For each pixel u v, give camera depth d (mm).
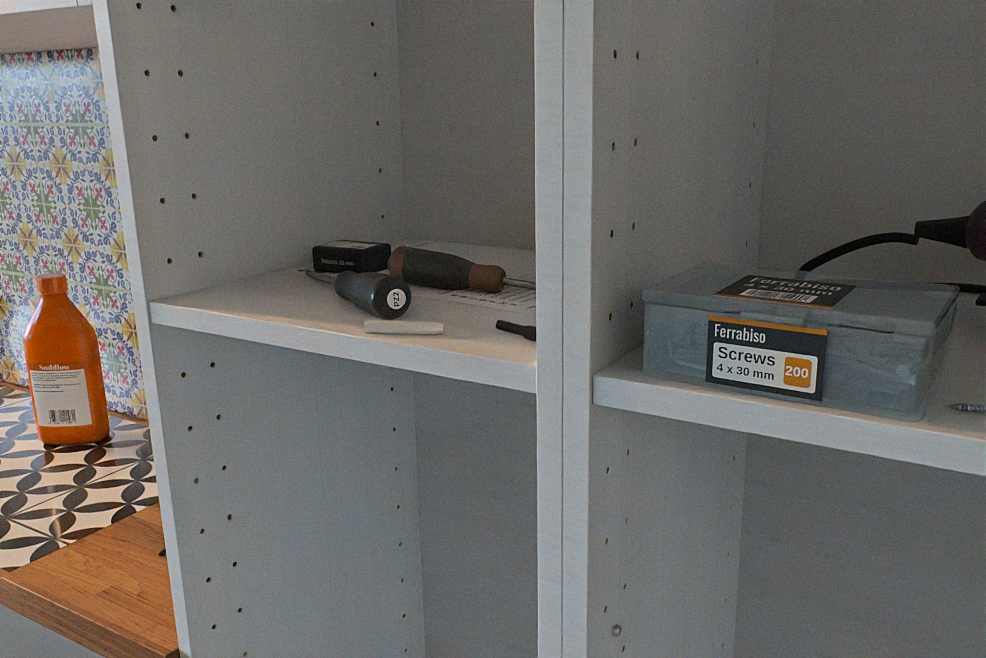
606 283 511
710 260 673
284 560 892
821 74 727
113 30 658
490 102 898
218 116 751
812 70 730
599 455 535
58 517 1067
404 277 740
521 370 536
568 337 509
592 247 489
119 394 1404
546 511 548
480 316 647
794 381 455
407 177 977
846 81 718
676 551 692
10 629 1287
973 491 742
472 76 902
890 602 803
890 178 718
